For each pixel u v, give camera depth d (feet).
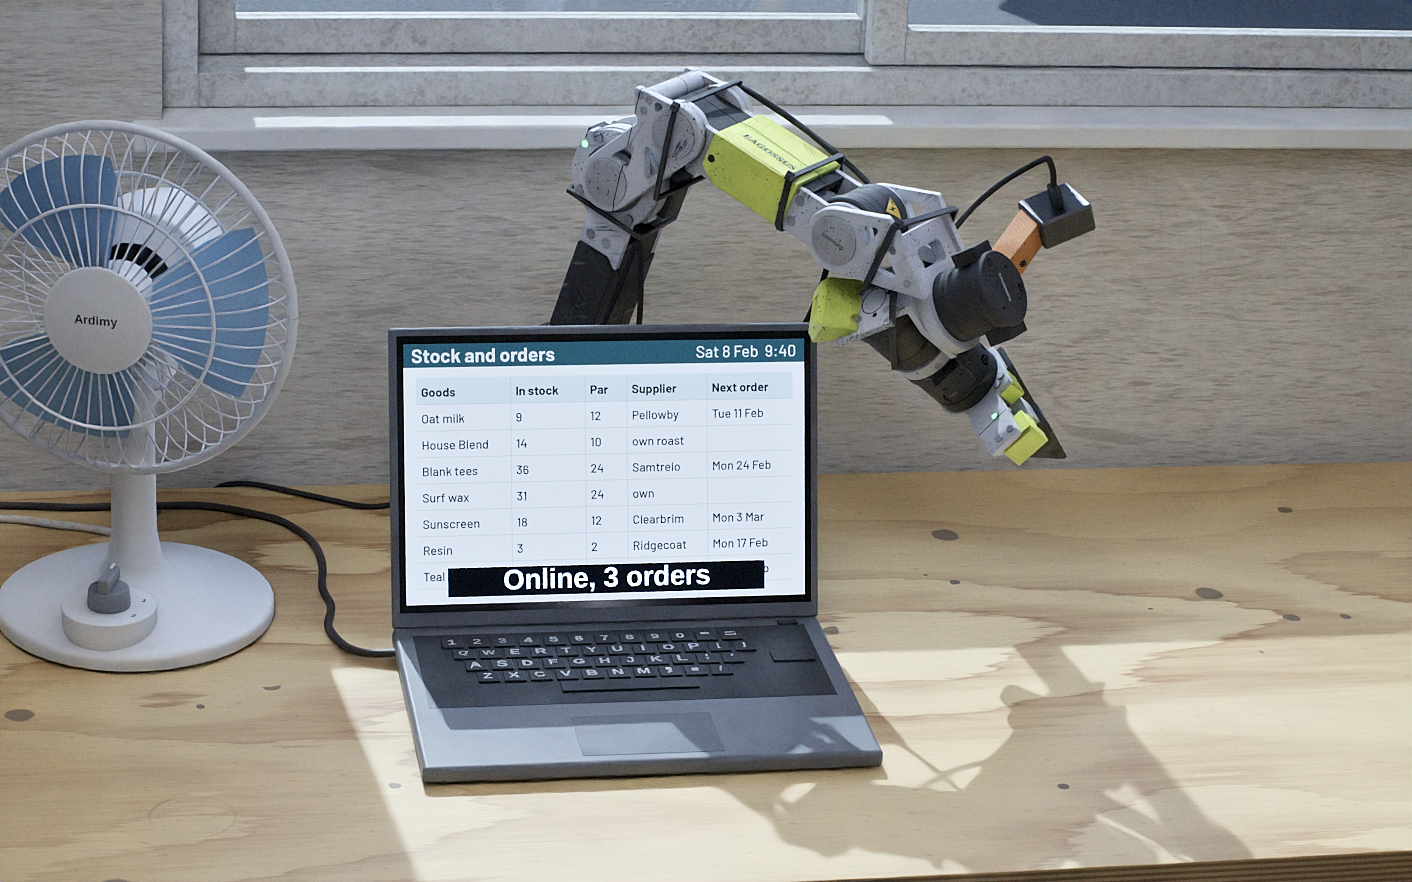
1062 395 9.294
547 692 7.734
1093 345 9.250
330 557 8.493
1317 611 8.507
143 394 7.611
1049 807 7.442
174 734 7.540
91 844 7.048
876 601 8.422
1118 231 9.127
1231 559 8.788
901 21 8.930
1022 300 7.815
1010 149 8.972
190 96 8.616
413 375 7.956
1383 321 9.388
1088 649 8.224
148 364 7.891
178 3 8.512
